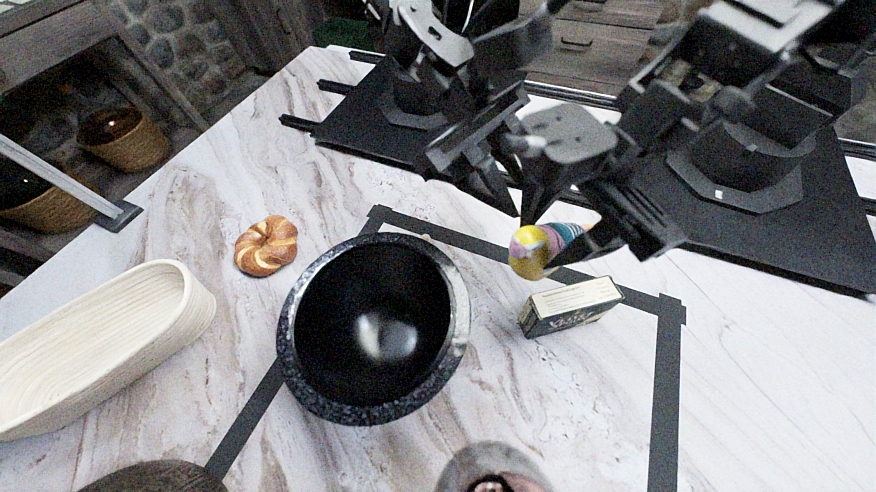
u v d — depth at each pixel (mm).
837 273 426
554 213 536
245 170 630
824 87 388
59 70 1477
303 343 330
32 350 398
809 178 518
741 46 170
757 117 460
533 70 1513
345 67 826
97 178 1589
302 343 329
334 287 375
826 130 577
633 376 393
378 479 349
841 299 433
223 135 695
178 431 383
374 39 2216
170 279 453
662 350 407
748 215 484
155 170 1601
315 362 330
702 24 179
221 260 516
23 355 394
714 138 493
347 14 2232
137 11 1668
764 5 165
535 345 419
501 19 1977
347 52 875
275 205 575
